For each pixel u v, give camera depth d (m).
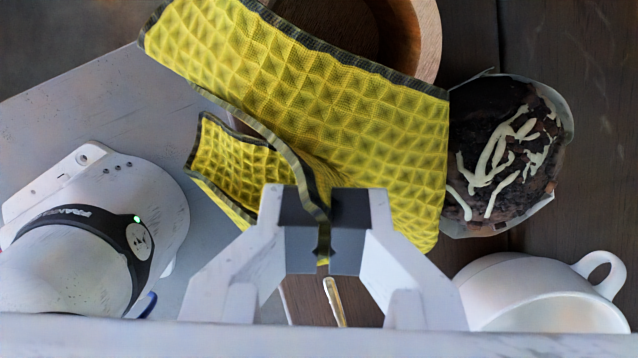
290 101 0.173
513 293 0.251
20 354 0.061
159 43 0.190
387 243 0.092
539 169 0.224
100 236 0.350
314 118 0.177
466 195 0.229
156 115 0.454
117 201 0.402
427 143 0.193
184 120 0.457
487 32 0.266
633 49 0.273
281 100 0.173
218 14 0.172
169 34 0.188
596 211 0.318
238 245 0.090
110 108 0.449
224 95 0.183
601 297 0.246
